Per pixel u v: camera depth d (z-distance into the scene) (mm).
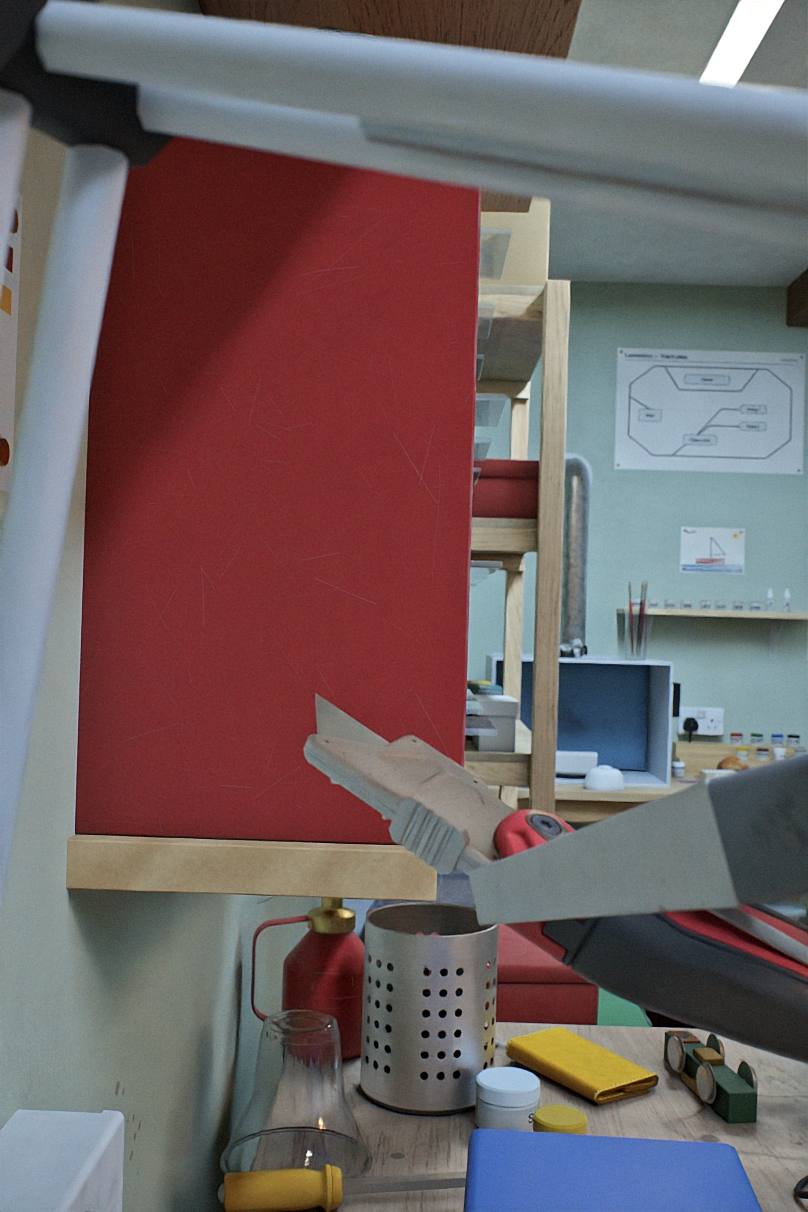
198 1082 779
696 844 189
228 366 484
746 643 3886
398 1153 778
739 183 108
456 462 482
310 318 484
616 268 3754
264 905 1093
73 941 485
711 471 3892
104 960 535
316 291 484
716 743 3838
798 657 3884
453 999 838
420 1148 787
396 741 284
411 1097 836
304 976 941
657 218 123
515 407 3060
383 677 482
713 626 3888
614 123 104
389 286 483
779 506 3889
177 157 485
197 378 484
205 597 483
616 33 2264
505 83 108
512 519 2247
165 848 472
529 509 2266
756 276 3788
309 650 482
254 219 484
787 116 97
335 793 482
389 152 134
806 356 3893
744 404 3893
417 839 260
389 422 483
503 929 1404
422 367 483
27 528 156
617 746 3699
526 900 233
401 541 482
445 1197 720
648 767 3686
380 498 483
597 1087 868
